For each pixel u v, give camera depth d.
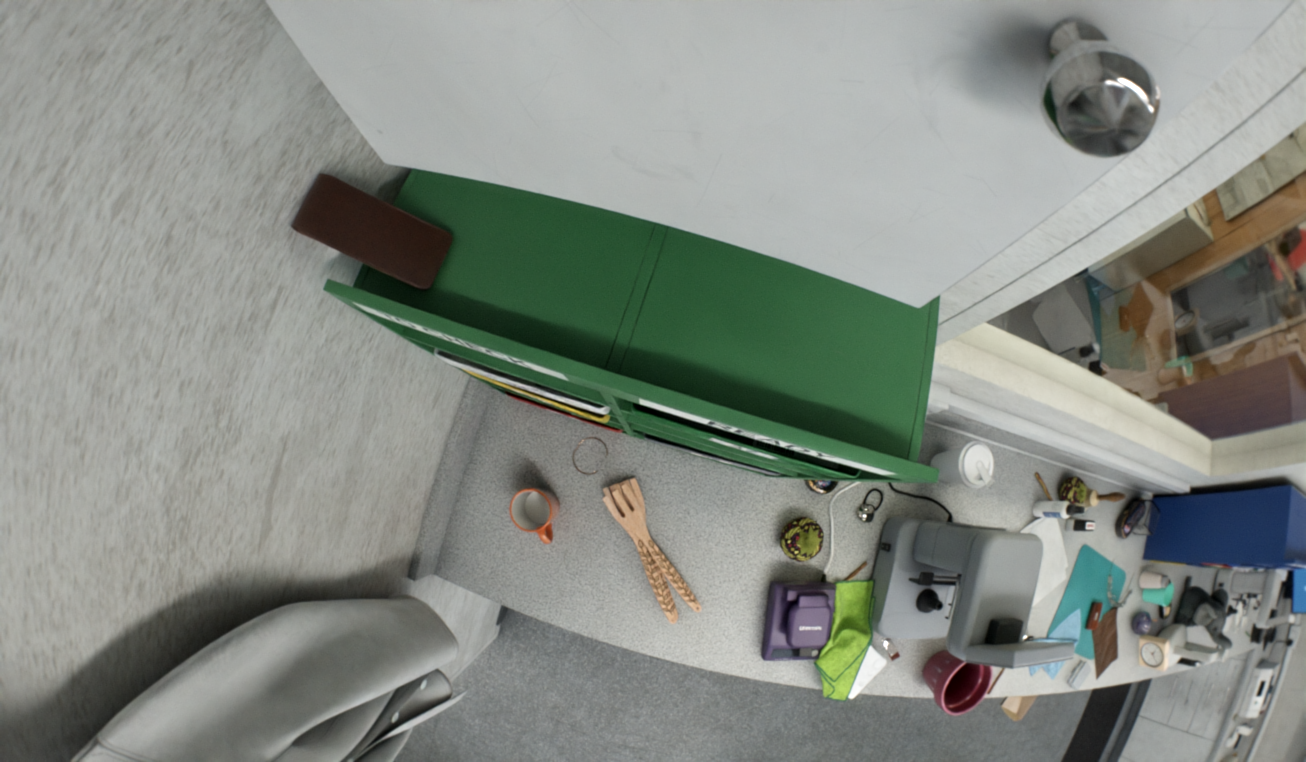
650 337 0.400
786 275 0.416
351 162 0.391
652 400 0.347
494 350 0.358
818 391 0.390
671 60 0.140
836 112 0.138
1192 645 0.575
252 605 0.350
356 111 0.210
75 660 0.100
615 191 0.235
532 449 0.911
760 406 0.387
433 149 0.237
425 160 0.251
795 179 0.181
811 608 0.747
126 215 0.165
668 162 0.198
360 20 0.139
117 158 0.143
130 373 0.195
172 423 0.244
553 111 0.183
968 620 0.536
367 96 0.194
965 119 0.117
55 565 0.108
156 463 0.227
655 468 0.905
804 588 0.782
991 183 0.136
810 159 0.166
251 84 0.234
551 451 0.910
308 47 0.157
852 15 0.100
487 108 0.190
